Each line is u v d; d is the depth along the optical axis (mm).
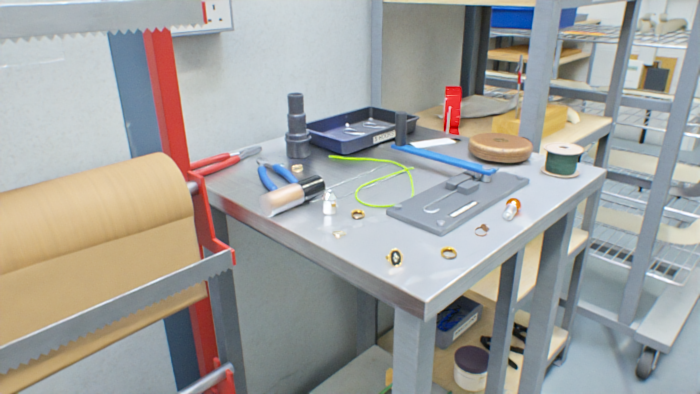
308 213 744
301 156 969
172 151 761
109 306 583
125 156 891
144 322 633
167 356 1078
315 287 1373
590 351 1736
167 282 631
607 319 1655
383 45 1301
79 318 561
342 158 963
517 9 1733
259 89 1059
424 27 1403
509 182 819
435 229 673
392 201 780
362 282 611
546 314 994
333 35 1167
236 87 1017
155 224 618
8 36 442
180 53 912
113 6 497
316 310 1404
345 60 1217
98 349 595
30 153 782
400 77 1388
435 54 1476
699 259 1639
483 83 1614
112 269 591
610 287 2088
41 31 459
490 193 779
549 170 873
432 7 1404
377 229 694
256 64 1037
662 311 1679
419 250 640
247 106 1049
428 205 736
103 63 822
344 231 690
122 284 603
